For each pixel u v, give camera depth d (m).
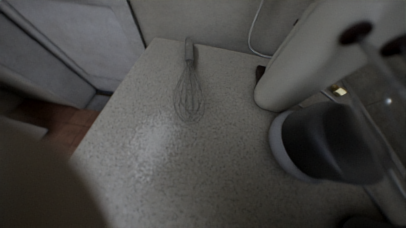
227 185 0.148
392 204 0.156
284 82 0.147
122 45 0.687
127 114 0.181
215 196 0.141
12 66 0.625
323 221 0.138
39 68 0.739
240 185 0.150
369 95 0.243
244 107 0.214
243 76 0.257
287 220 0.135
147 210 0.126
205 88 0.226
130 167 0.145
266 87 0.178
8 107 0.976
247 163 0.165
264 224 0.131
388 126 0.208
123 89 0.204
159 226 0.120
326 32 0.093
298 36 0.122
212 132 0.183
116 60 0.808
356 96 0.064
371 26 0.073
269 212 0.138
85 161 0.142
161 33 0.339
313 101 0.246
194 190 0.141
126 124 0.173
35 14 0.568
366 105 0.245
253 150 0.176
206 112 0.199
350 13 0.079
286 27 0.277
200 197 0.138
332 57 0.100
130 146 0.158
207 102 0.210
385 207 0.153
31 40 0.678
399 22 0.071
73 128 0.996
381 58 0.063
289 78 0.139
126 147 0.157
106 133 0.163
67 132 0.972
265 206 0.140
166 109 0.194
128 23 0.311
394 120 0.060
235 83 0.243
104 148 0.152
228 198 0.141
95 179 0.134
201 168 0.155
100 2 0.482
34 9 0.546
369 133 0.054
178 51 0.277
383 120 0.216
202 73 0.246
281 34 0.294
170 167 0.151
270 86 0.170
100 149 0.151
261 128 0.196
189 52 0.235
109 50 0.733
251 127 0.195
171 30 0.328
